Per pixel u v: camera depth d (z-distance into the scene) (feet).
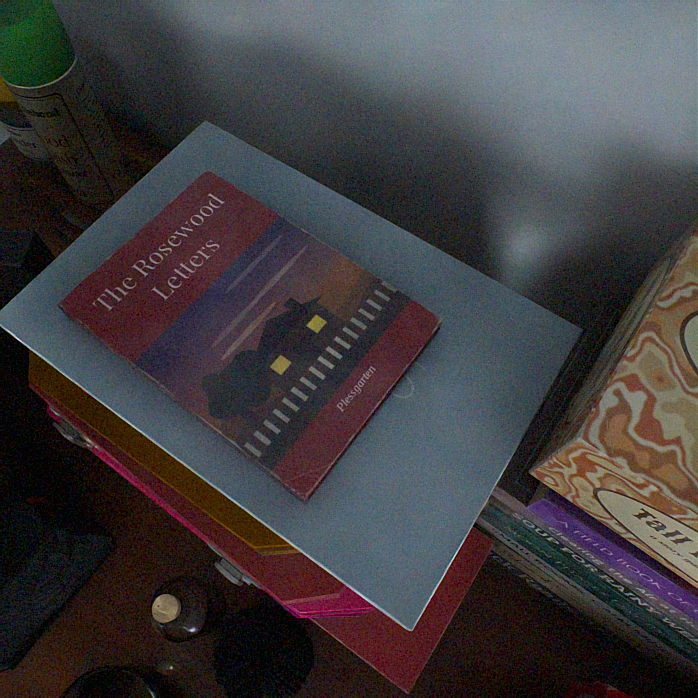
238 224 0.991
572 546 0.980
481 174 1.239
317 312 0.919
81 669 1.301
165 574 1.391
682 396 0.727
